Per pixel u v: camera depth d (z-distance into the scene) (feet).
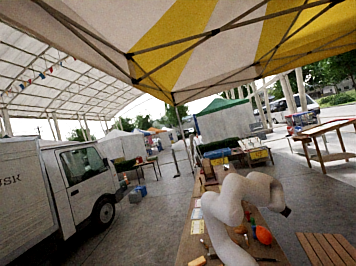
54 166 7.048
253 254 2.438
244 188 1.482
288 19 5.637
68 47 2.208
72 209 7.192
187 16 4.268
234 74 7.821
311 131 9.063
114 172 10.677
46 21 1.954
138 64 4.512
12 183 5.378
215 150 15.204
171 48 5.047
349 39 6.558
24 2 1.737
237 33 5.874
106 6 2.744
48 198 6.318
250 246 2.600
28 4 1.778
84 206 7.808
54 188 6.701
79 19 2.605
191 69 7.390
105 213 8.947
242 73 7.792
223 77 8.050
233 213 1.381
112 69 3.227
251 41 6.336
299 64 7.100
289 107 17.196
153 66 5.381
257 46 6.650
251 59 7.365
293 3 5.150
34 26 1.769
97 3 2.619
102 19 2.913
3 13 1.493
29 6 1.783
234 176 1.546
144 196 12.377
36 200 5.917
